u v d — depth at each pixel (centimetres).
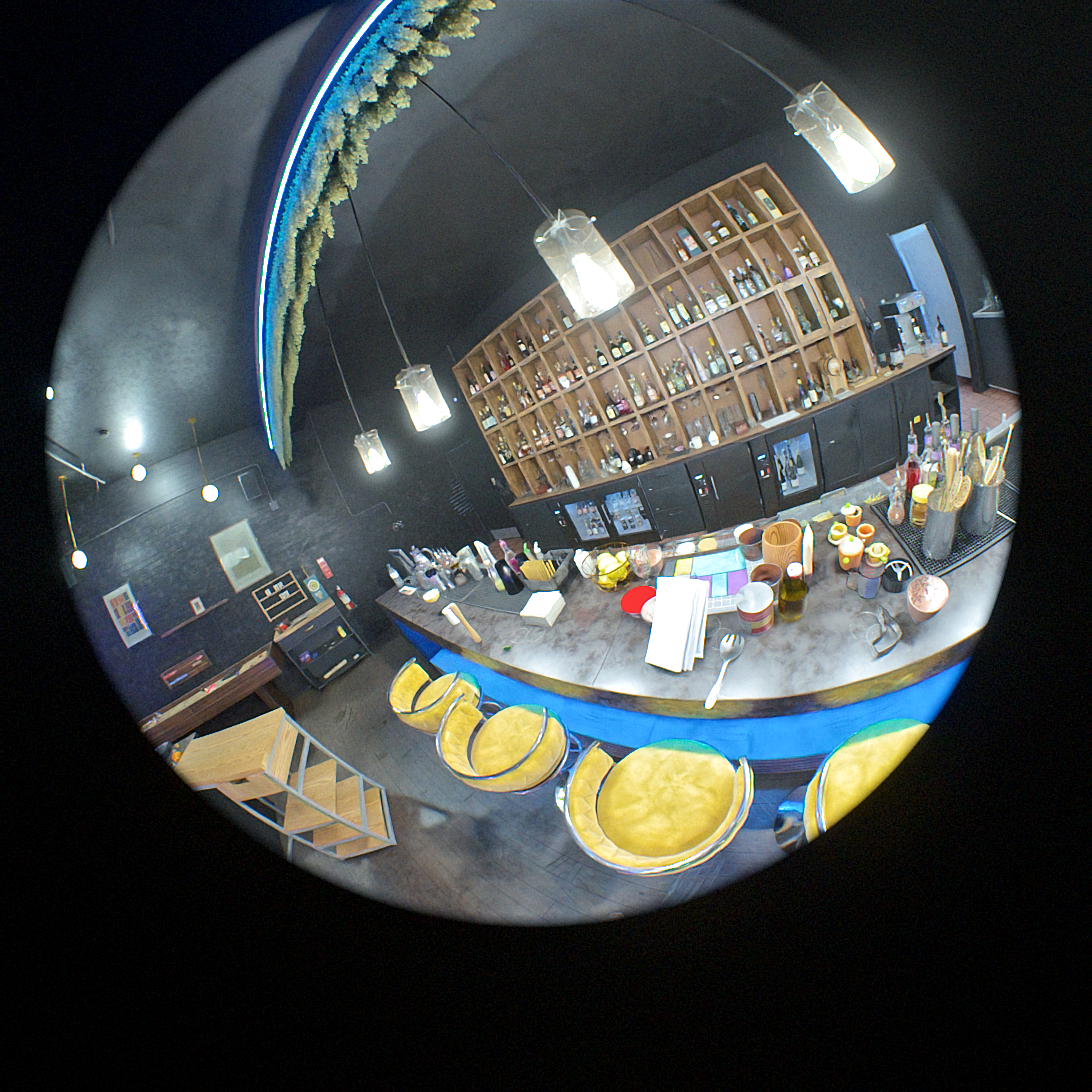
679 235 179.7
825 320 129.2
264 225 74.2
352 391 369.2
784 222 122.2
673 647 46.7
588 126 105.6
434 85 43.4
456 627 104.3
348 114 34.6
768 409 205.2
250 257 86.2
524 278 305.6
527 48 40.2
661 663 46.6
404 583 186.3
